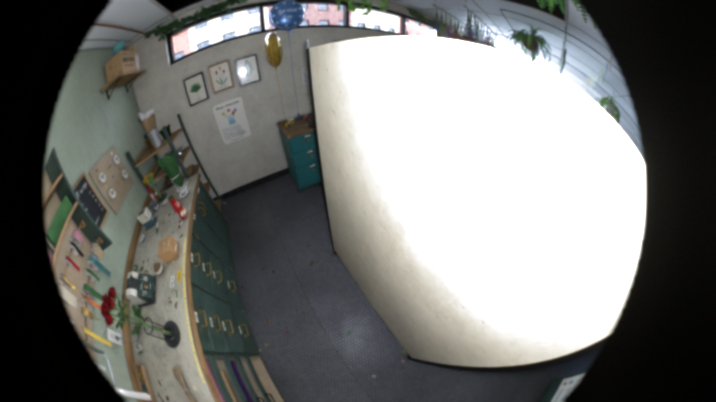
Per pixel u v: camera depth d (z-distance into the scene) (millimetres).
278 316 1268
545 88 87
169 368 224
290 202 2311
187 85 1225
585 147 58
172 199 834
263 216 2138
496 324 237
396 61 285
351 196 772
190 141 1557
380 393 740
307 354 1027
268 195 2422
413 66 260
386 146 437
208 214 1388
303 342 1107
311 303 1380
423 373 823
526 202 167
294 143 1936
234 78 1536
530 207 162
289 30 1414
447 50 187
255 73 1634
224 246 1501
